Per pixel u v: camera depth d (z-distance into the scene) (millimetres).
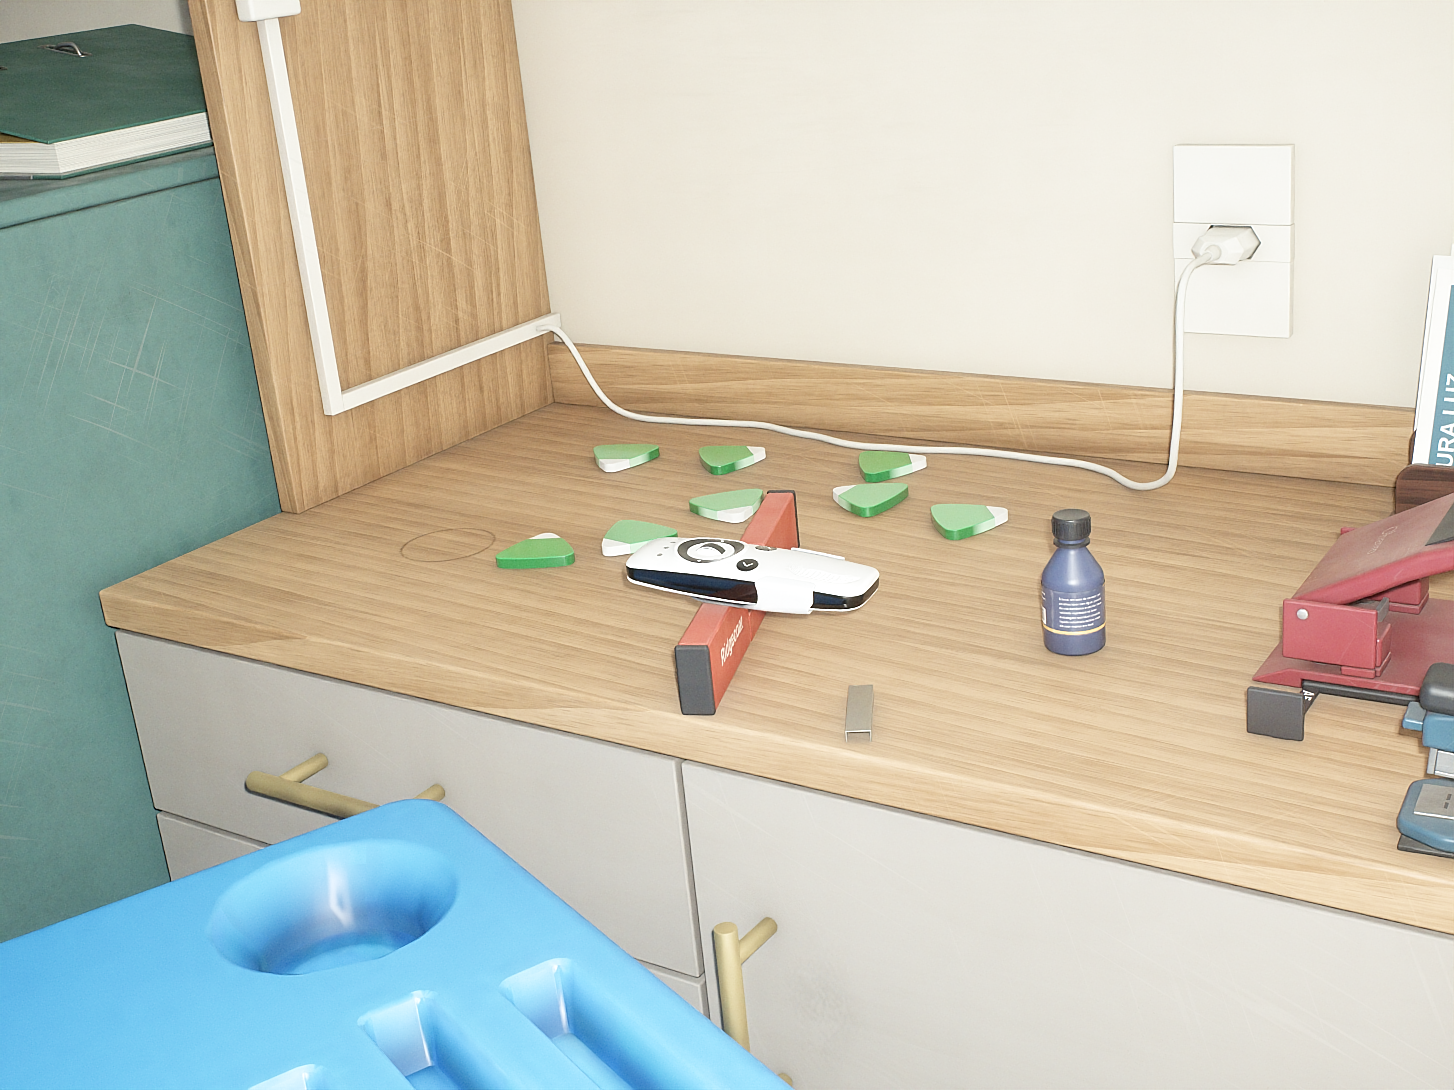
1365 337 1118
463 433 1415
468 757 1023
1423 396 1031
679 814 943
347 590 1130
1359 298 1112
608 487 1276
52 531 1167
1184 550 1061
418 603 1098
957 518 1128
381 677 1038
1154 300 1188
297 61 1233
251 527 1267
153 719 1192
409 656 1021
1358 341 1121
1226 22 1102
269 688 1108
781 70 1289
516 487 1296
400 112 1318
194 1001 803
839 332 1336
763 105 1307
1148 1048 822
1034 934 837
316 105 1252
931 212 1259
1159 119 1146
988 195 1230
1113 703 882
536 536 1171
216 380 1262
